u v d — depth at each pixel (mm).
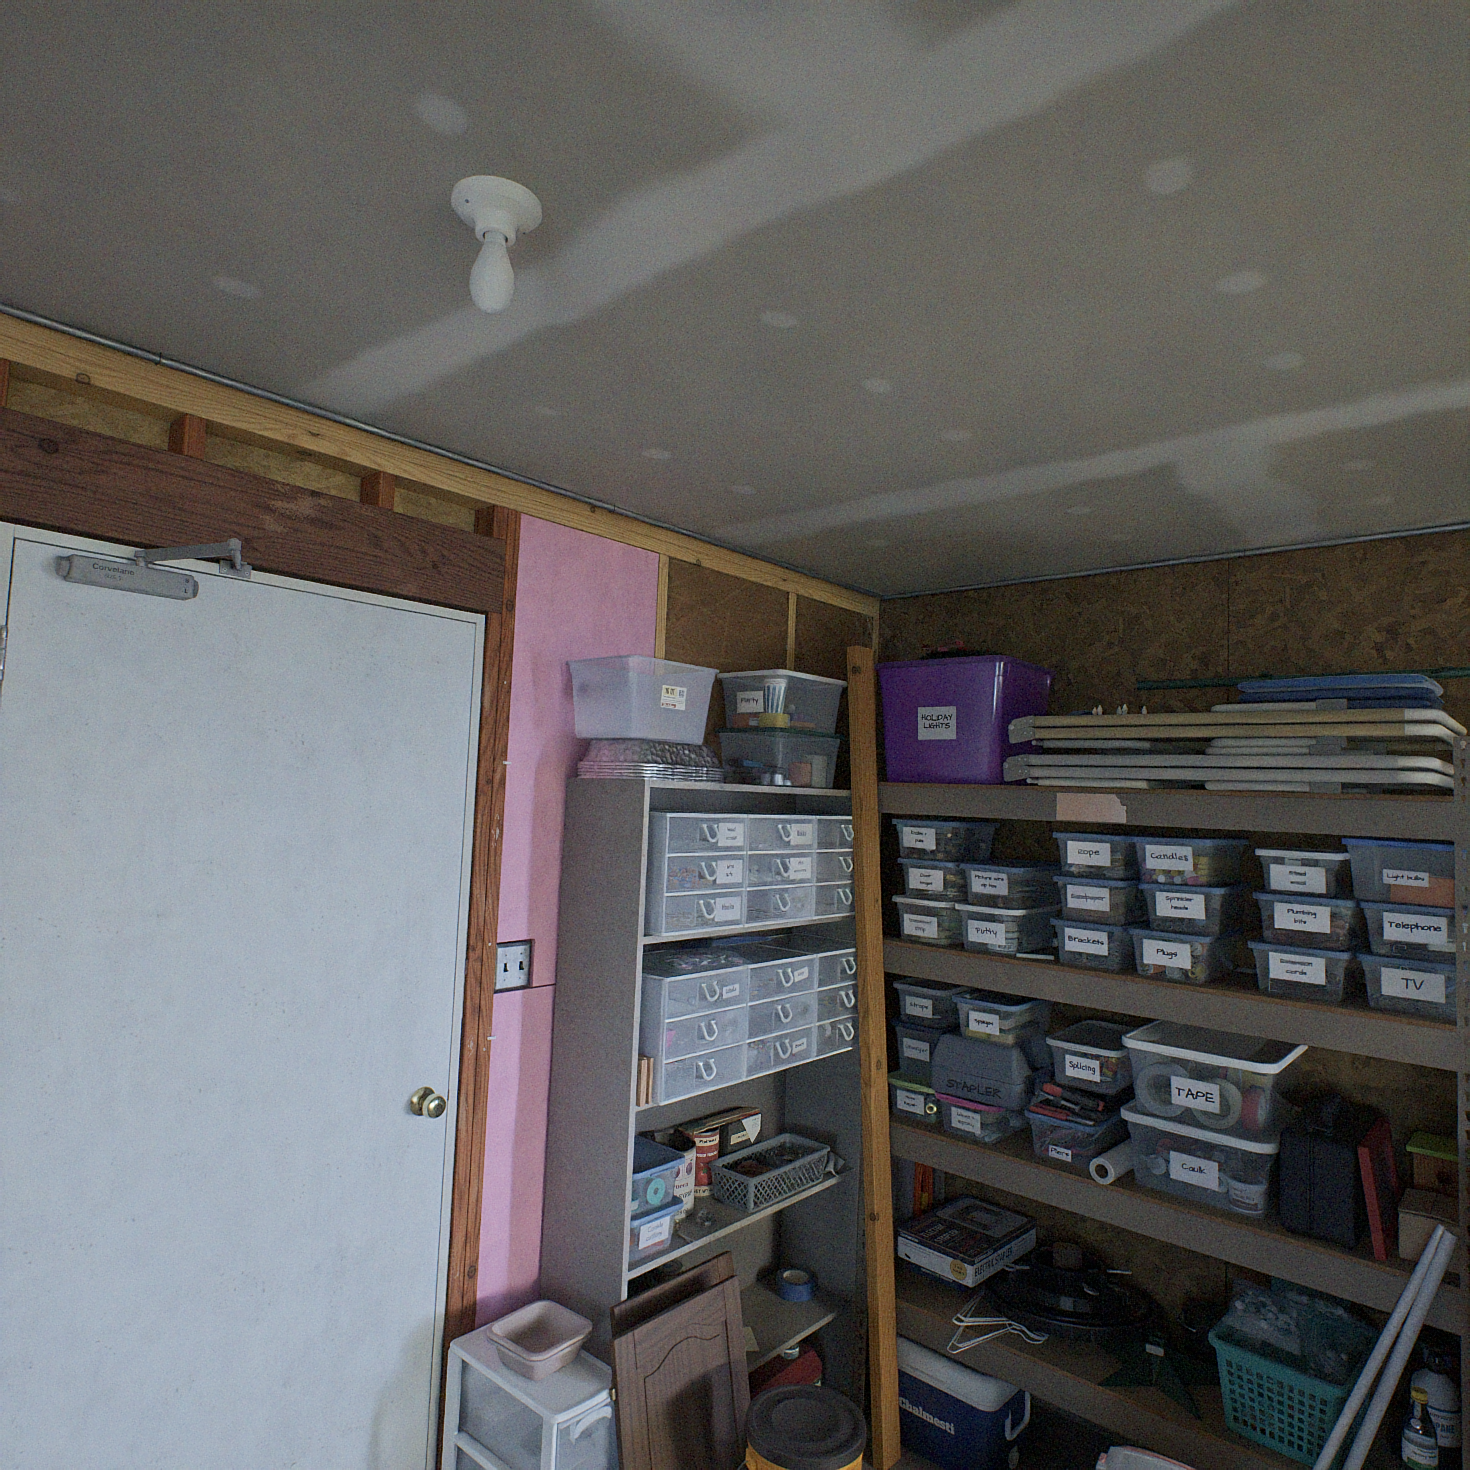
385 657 2164
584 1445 2093
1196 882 2443
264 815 1961
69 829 1709
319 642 2052
